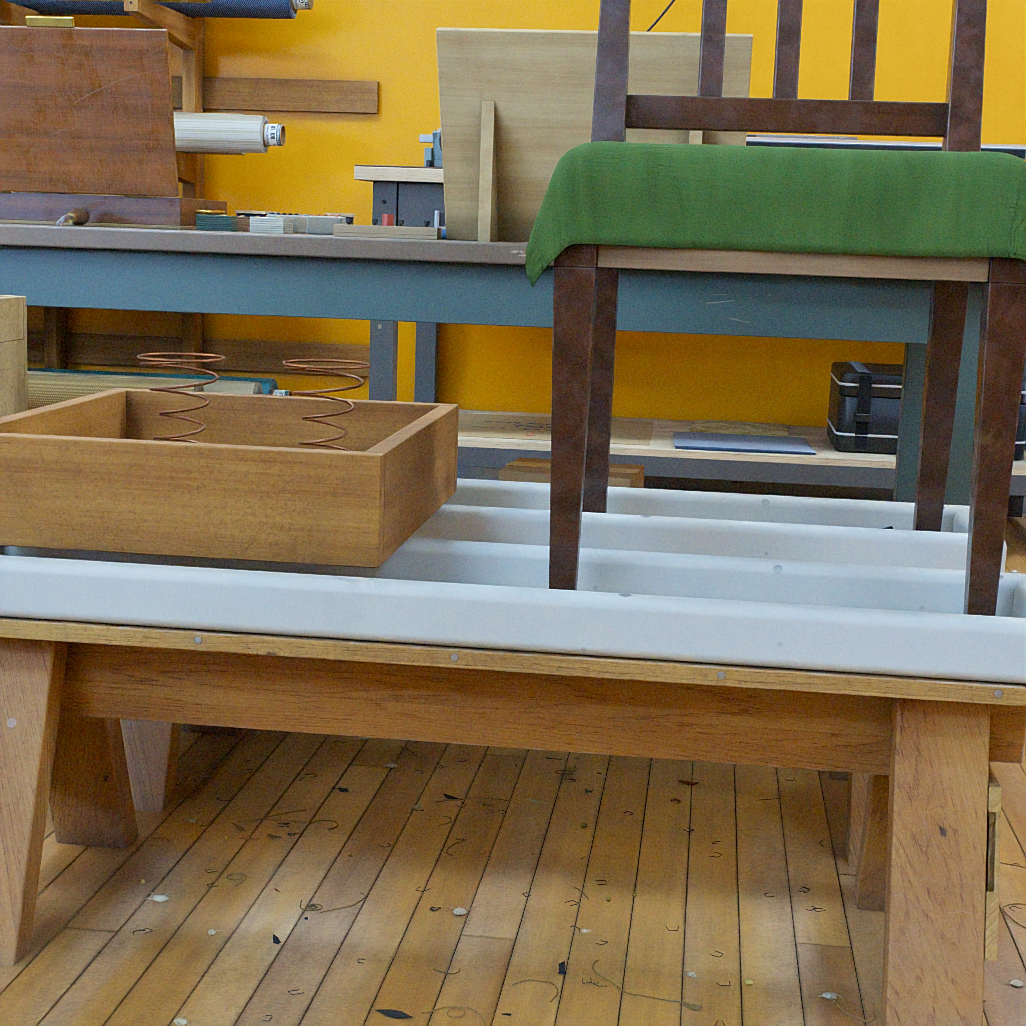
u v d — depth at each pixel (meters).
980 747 1.561
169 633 1.600
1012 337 1.560
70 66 2.635
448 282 2.382
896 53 4.442
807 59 4.473
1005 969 1.693
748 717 1.650
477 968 1.653
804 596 1.732
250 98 4.664
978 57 1.906
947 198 1.542
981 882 1.538
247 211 2.836
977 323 2.297
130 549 1.662
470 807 2.111
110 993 1.572
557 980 1.633
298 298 2.413
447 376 4.745
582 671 1.554
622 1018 1.559
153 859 1.903
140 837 1.969
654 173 1.577
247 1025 1.519
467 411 4.666
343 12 4.610
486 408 4.746
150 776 2.066
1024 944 1.755
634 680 1.658
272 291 2.417
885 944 1.558
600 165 1.584
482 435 4.130
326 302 2.409
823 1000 1.609
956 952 1.529
